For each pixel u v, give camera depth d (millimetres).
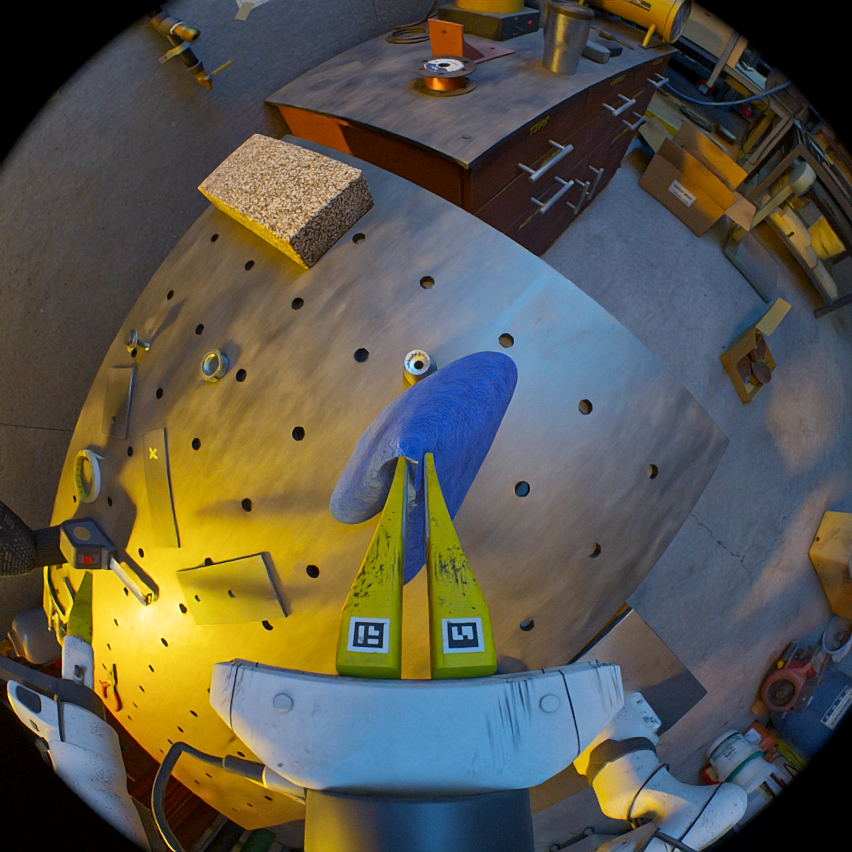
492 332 341
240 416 358
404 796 52
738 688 1009
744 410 1136
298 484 347
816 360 1086
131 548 364
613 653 447
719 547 1112
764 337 1138
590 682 77
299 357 356
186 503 358
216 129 390
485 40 381
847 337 1041
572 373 332
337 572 338
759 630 1035
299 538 344
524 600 322
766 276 1089
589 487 324
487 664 89
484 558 328
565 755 59
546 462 329
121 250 416
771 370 1081
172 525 355
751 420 1129
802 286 1111
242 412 358
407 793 52
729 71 365
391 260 354
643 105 656
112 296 464
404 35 398
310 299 359
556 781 428
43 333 338
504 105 361
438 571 121
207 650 346
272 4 188
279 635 339
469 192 451
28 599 455
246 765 59
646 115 1022
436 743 65
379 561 124
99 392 386
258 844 929
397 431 201
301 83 402
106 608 366
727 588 1089
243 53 269
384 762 59
